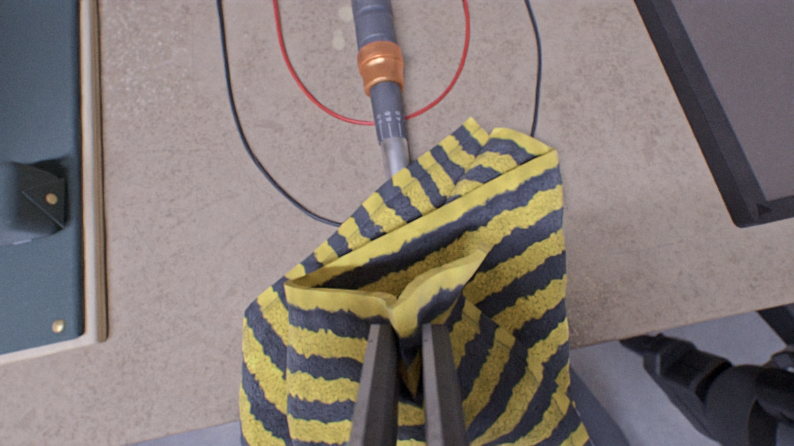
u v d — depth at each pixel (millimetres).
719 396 337
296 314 169
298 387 167
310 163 236
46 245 217
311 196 231
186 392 210
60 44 248
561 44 245
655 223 216
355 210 228
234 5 266
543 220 191
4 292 212
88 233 224
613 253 213
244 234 228
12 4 257
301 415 168
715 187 218
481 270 186
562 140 230
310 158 237
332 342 156
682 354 406
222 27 258
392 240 183
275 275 222
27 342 205
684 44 226
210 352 214
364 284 183
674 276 209
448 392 92
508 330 182
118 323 221
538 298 184
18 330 207
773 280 205
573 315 207
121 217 235
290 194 232
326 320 157
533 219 190
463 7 255
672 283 208
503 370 161
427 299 123
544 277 186
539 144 213
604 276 211
